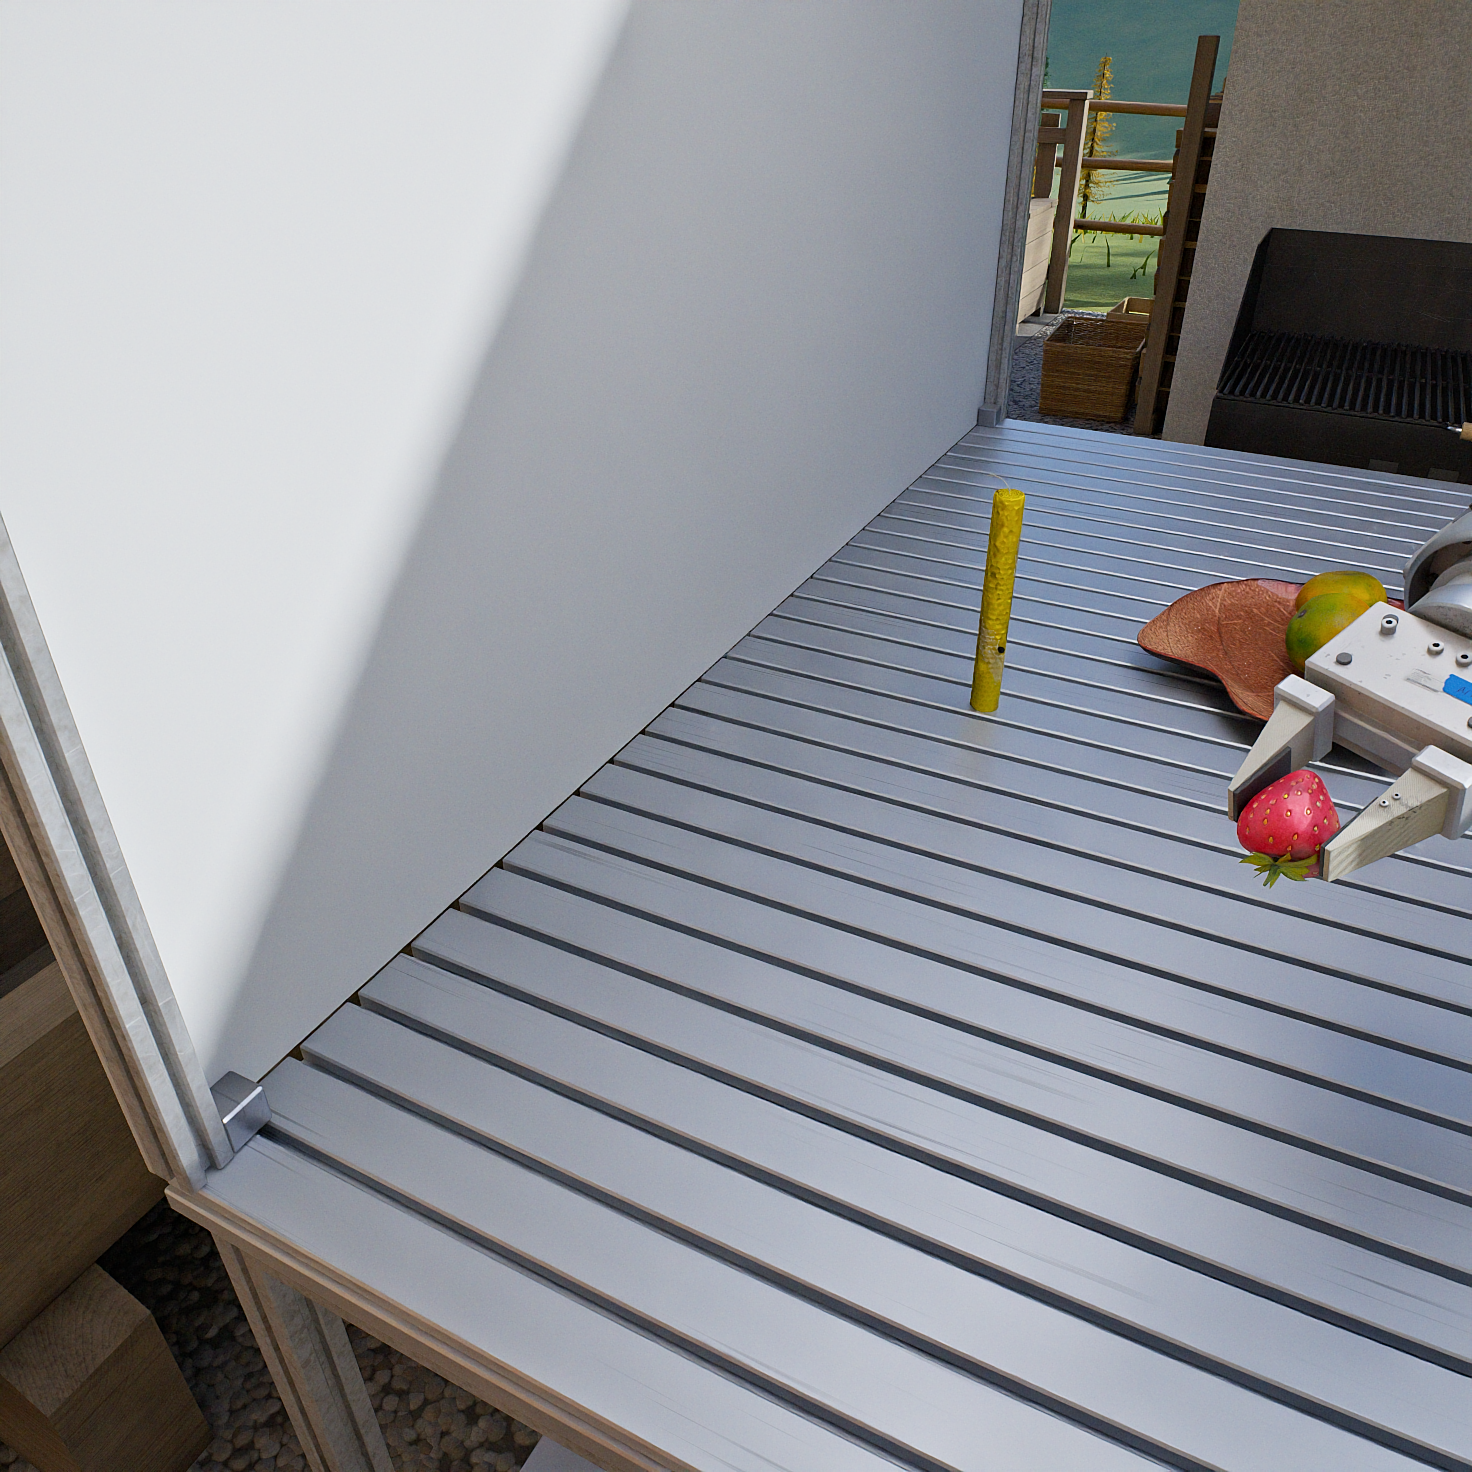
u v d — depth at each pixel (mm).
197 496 549
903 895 831
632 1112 663
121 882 526
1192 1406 517
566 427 804
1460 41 2004
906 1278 573
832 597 1236
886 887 835
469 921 802
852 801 919
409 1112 677
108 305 485
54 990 1021
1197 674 1089
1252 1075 679
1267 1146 636
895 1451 510
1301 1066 685
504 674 809
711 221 911
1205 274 2376
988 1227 597
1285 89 2160
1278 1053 693
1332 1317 558
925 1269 577
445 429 694
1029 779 943
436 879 795
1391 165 2139
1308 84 2139
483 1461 1261
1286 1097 665
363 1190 620
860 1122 655
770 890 828
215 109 507
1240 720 1027
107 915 531
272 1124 657
